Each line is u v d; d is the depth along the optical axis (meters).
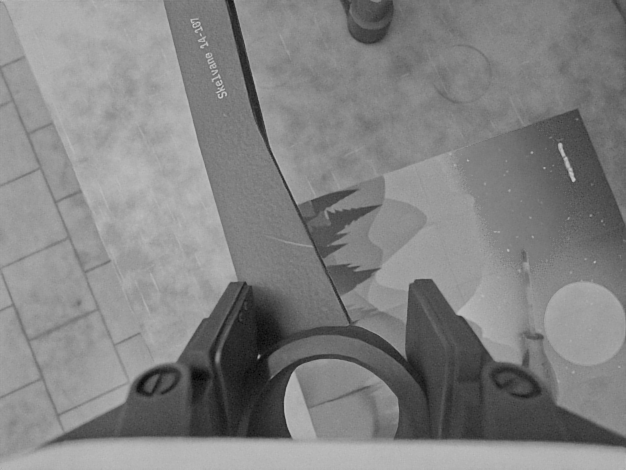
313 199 0.390
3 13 1.329
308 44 0.406
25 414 1.221
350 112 0.400
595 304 0.383
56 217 1.272
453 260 0.386
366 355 0.097
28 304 1.249
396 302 0.382
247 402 0.099
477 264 0.386
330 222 0.389
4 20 1.327
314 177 0.394
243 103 0.144
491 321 0.381
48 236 1.267
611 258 0.387
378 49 0.406
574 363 0.378
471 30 0.408
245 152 0.138
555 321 0.382
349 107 0.401
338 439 0.372
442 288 0.384
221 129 0.142
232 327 0.090
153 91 0.401
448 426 0.082
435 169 0.394
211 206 0.391
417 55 0.405
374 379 0.376
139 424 0.062
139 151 0.396
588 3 0.411
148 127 0.398
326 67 0.404
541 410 0.061
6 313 1.246
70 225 1.270
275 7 0.409
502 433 0.057
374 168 0.395
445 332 0.083
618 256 0.387
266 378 0.100
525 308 0.383
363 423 0.373
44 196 1.278
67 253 1.263
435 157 0.395
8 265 1.259
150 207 0.391
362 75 0.403
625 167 0.397
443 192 0.392
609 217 0.390
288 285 0.122
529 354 0.360
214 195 0.135
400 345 0.379
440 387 0.081
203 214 0.391
